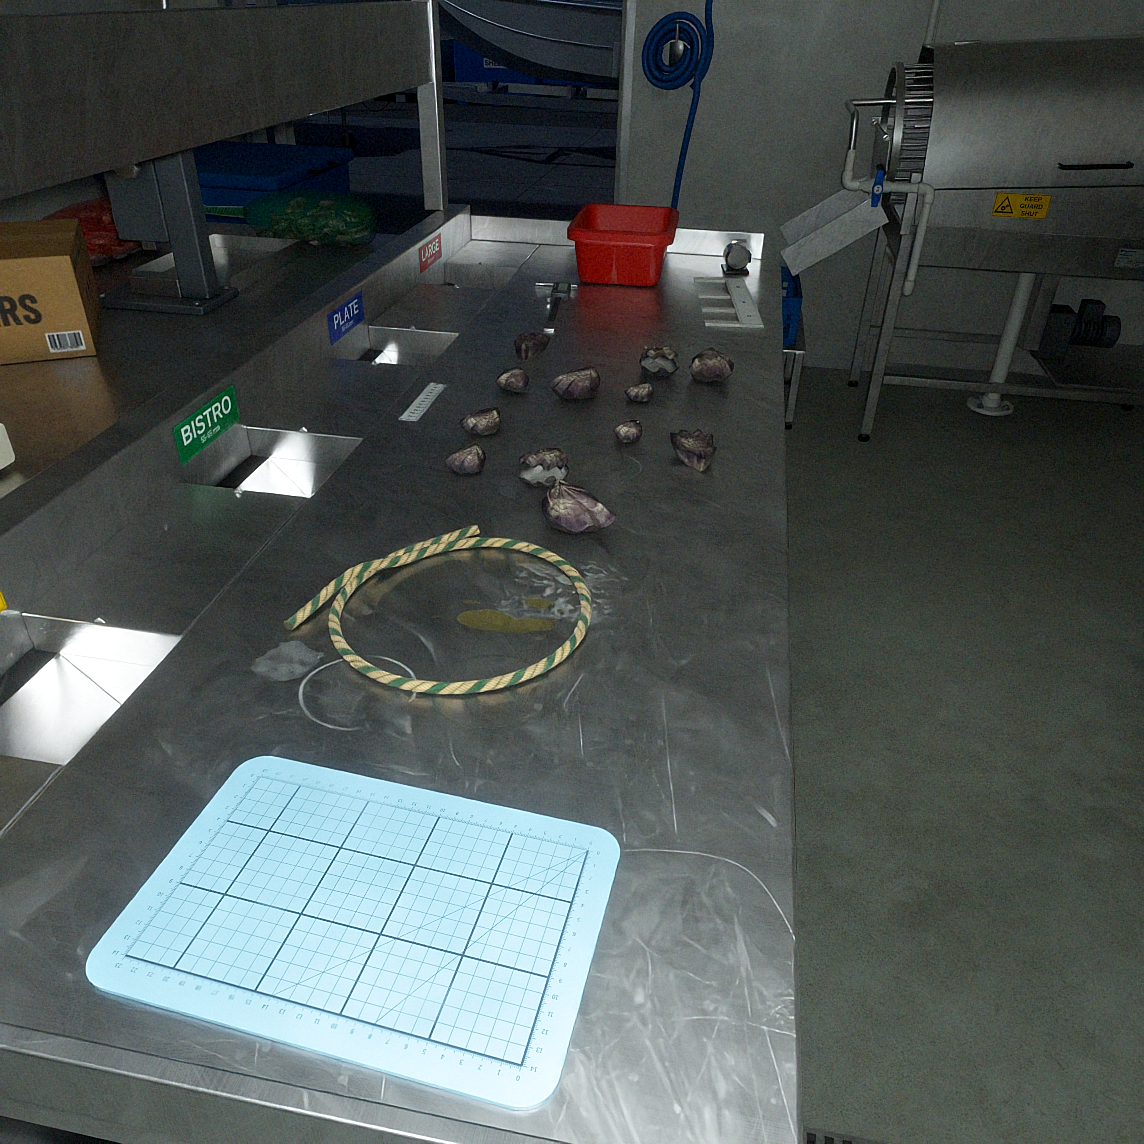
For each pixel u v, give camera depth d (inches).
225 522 35.78
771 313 60.29
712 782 24.61
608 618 30.89
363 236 75.97
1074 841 68.35
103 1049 16.20
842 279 145.10
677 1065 18.14
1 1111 18.31
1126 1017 56.64
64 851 22.24
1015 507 112.69
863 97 131.22
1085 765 75.13
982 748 76.57
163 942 20.05
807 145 135.86
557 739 25.89
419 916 20.74
